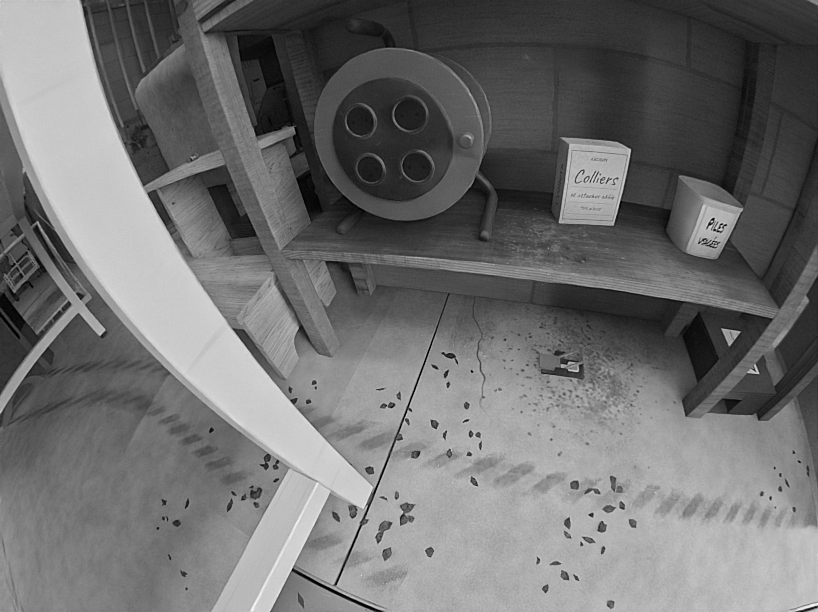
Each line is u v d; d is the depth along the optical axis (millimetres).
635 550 288
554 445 464
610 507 355
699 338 481
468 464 471
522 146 482
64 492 417
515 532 370
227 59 290
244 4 206
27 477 416
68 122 56
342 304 852
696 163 348
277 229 473
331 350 695
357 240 463
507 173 531
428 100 283
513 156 502
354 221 500
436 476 465
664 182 405
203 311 146
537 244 383
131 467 507
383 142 337
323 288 820
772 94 161
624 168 331
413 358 669
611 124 386
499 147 500
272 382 208
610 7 243
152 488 469
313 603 317
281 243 488
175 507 440
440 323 737
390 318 778
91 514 390
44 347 673
